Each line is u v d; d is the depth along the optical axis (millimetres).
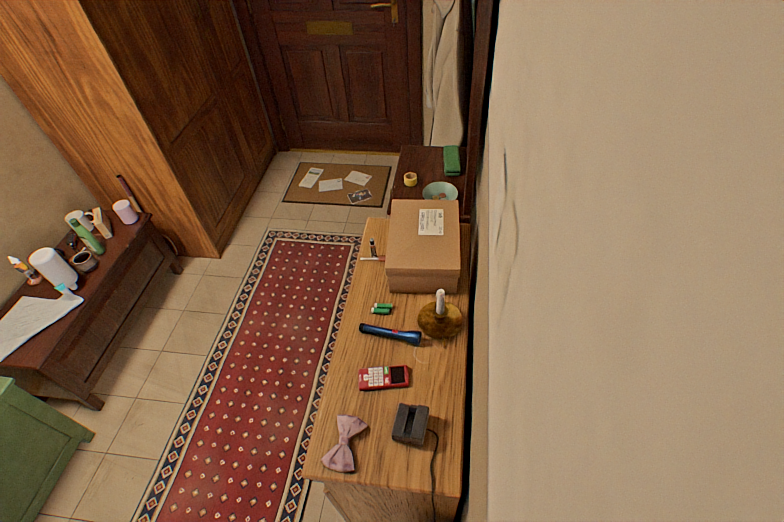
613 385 173
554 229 300
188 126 2203
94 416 1986
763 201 94
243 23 2599
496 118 892
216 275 2521
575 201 251
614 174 189
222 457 1843
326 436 962
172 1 2015
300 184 3023
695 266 119
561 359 256
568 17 301
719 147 112
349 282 2440
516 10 641
